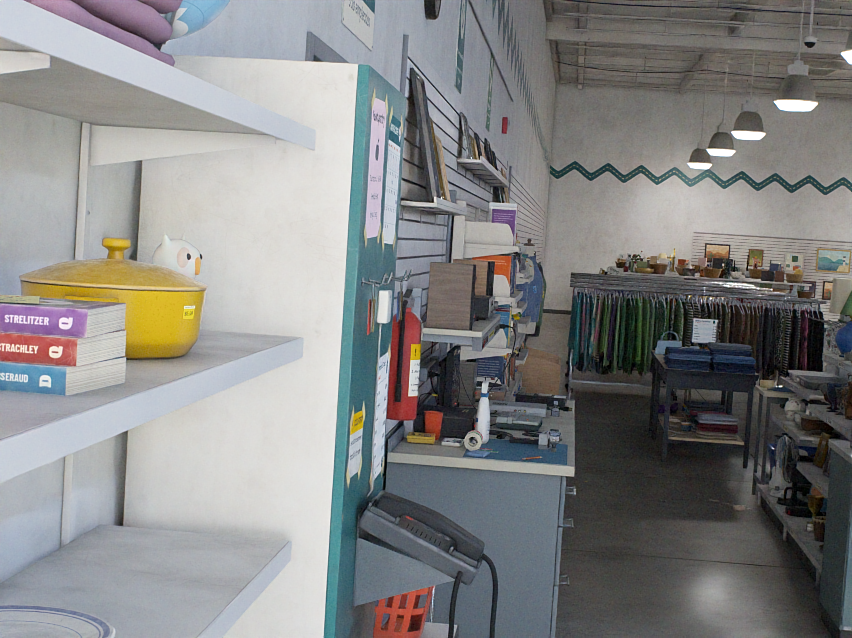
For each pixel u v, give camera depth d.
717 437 11.966
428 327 6.120
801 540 8.176
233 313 2.278
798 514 8.934
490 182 10.800
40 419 1.129
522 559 5.688
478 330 6.154
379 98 2.369
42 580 1.844
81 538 2.097
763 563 8.241
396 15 5.318
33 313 1.298
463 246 8.095
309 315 2.266
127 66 1.235
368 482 2.566
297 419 2.276
